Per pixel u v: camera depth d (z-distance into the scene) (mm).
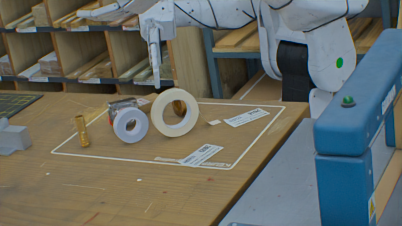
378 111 1036
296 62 1971
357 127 968
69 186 1427
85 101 1846
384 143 1383
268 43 2044
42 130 1714
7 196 1427
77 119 1558
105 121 1704
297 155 1397
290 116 1566
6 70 3775
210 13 2080
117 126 1538
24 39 3799
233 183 1336
